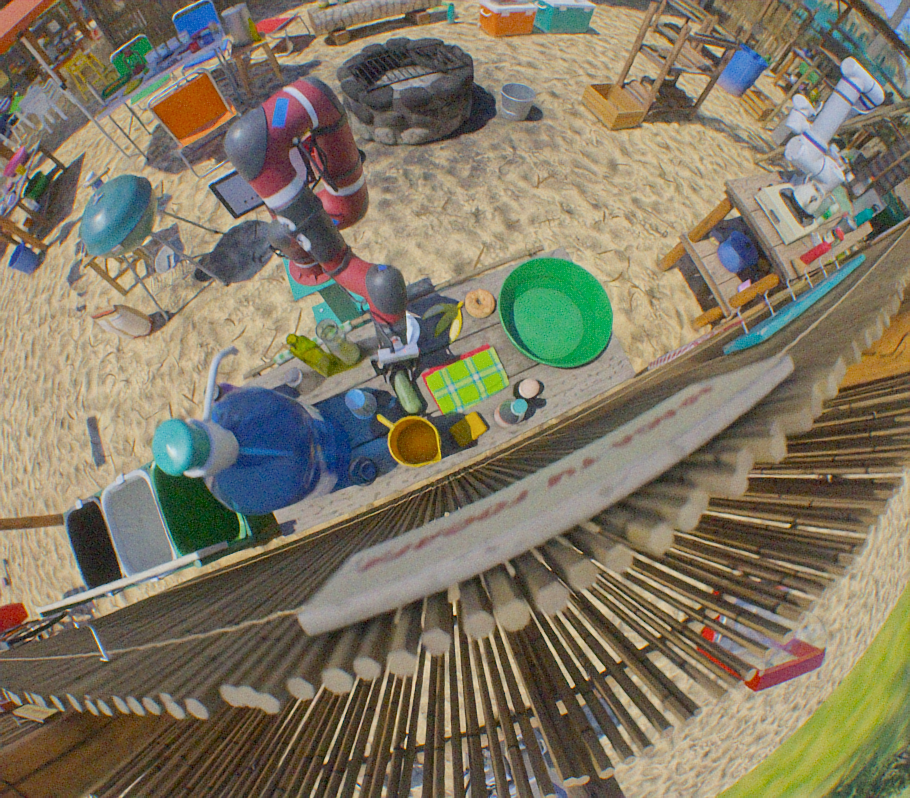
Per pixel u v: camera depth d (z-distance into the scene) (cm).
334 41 238.3
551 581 20.0
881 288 30.0
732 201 121.2
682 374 93.1
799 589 31.1
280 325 189.6
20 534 163.6
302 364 105.1
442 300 108.3
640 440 32.9
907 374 45.4
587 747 28.6
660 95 207.9
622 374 104.5
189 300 192.9
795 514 46.6
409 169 207.5
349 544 77.1
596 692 40.6
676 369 115.2
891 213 174.7
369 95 170.1
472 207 201.6
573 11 216.4
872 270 45.8
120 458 176.3
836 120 67.7
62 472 173.8
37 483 171.5
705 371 72.3
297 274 120.4
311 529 171.4
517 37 241.4
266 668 21.5
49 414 180.9
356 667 19.2
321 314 188.9
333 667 18.9
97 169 222.9
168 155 218.5
